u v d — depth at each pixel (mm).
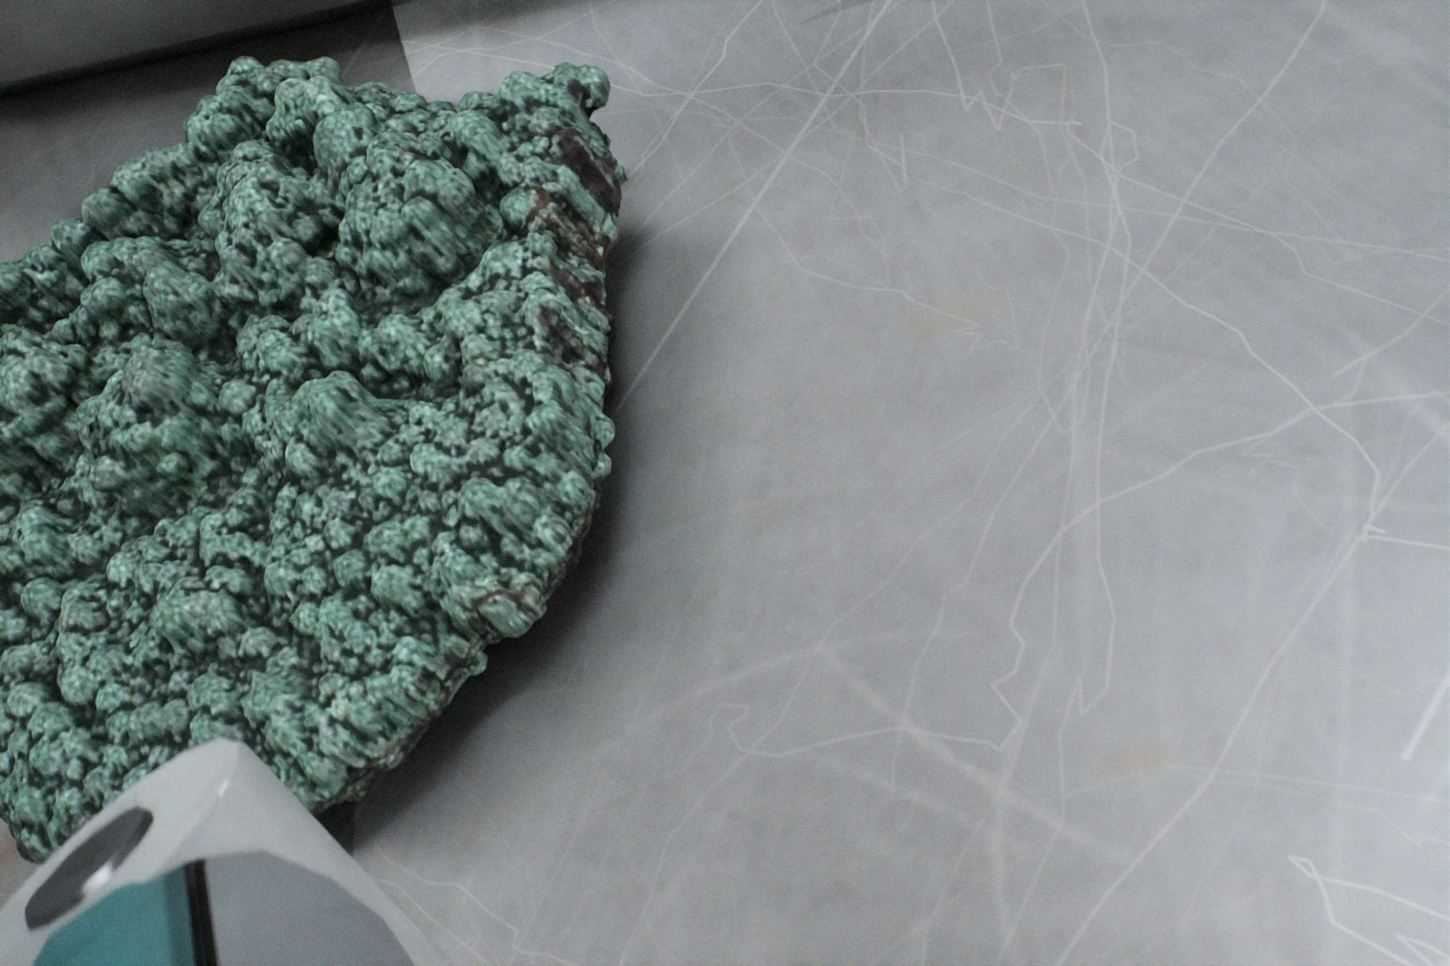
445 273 248
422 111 259
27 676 245
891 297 248
